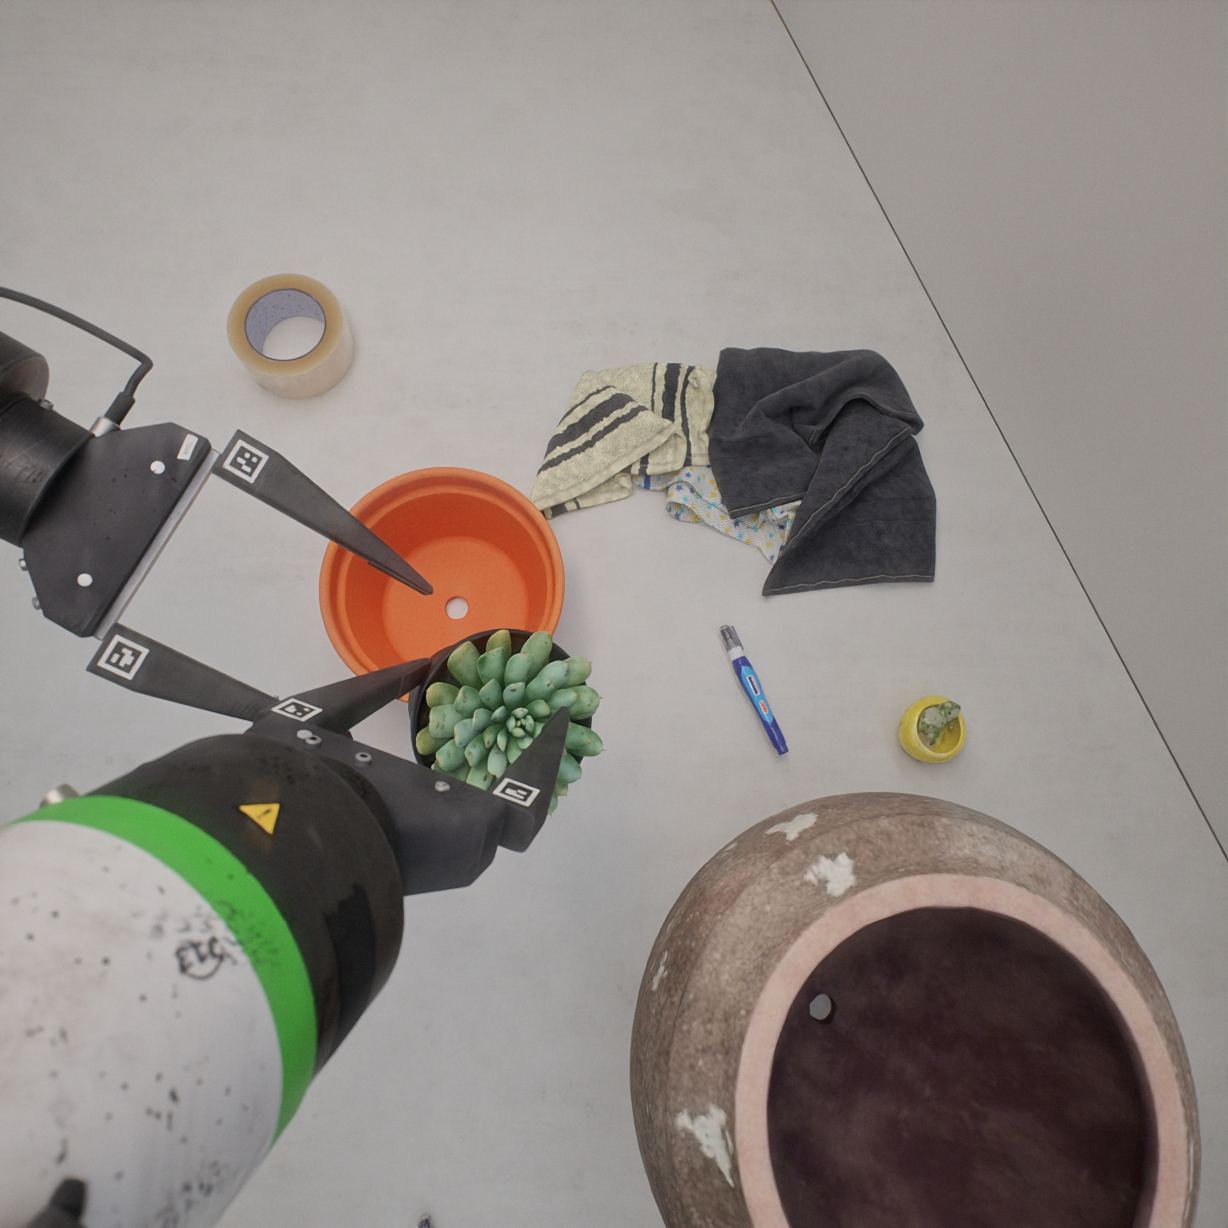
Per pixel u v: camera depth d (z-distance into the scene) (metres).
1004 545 0.869
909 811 0.565
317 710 0.362
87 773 0.763
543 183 0.937
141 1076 0.153
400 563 0.443
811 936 0.502
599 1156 0.716
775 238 0.939
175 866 0.186
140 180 0.907
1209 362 0.641
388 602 0.807
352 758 0.317
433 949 0.746
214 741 0.245
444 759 0.438
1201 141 0.587
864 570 0.842
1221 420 0.648
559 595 0.714
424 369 0.876
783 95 0.985
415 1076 0.722
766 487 0.826
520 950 0.750
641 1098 0.538
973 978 0.724
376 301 0.891
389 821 0.282
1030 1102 0.662
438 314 0.892
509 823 0.331
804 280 0.928
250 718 0.411
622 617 0.827
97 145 0.914
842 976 0.745
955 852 0.537
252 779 0.226
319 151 0.929
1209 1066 0.763
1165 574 0.755
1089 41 0.640
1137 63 0.610
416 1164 0.706
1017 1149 0.652
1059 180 0.712
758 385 0.873
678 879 0.773
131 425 0.842
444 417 0.865
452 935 0.750
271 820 0.216
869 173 0.956
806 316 0.918
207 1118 0.164
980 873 0.519
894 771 0.808
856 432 0.830
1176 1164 0.483
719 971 0.520
